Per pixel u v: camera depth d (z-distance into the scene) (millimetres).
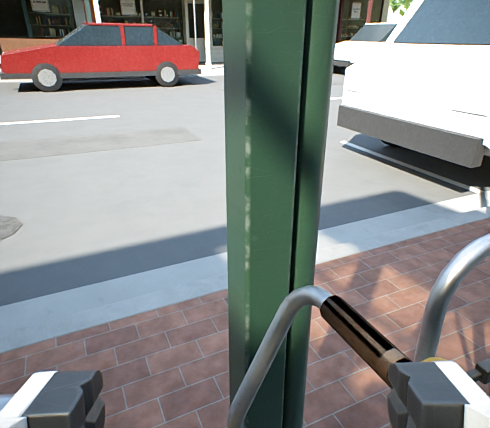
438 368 93
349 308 448
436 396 84
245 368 747
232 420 557
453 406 82
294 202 675
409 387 87
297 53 550
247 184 595
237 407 553
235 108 582
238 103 570
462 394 84
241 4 511
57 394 86
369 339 407
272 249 661
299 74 563
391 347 395
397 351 390
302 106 610
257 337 724
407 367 93
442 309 1007
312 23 563
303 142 632
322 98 608
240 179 611
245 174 592
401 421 94
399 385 93
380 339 405
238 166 609
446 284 992
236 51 547
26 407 83
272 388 795
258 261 658
